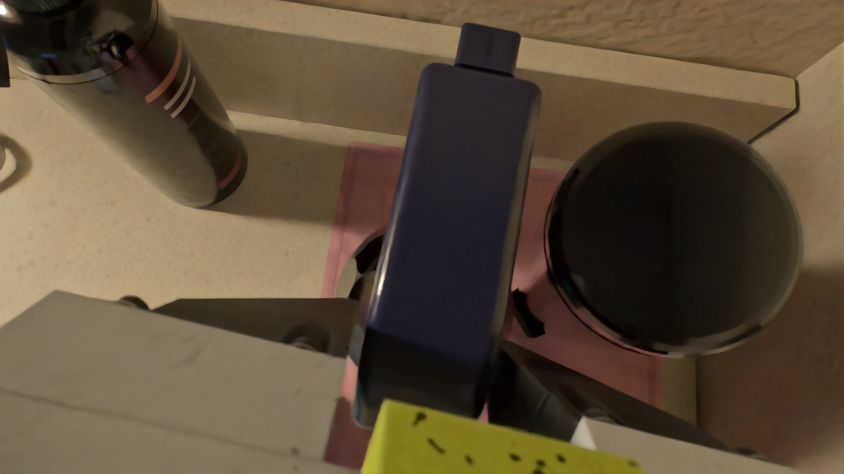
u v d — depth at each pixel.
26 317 0.067
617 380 0.339
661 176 0.137
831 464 0.234
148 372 0.064
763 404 0.282
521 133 0.122
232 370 0.068
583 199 0.138
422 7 0.282
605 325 0.134
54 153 0.364
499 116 0.123
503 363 0.125
